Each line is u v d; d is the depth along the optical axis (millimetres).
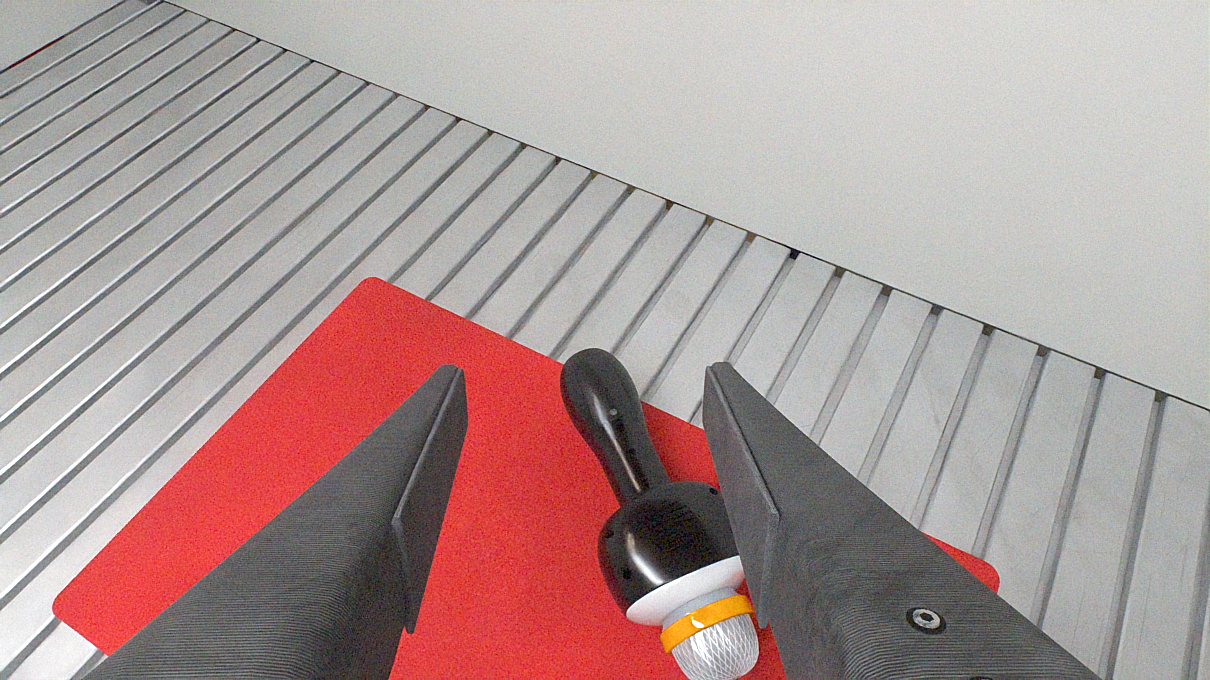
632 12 596
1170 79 433
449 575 520
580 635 494
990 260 588
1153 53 428
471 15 695
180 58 898
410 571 94
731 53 575
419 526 99
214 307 672
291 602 73
